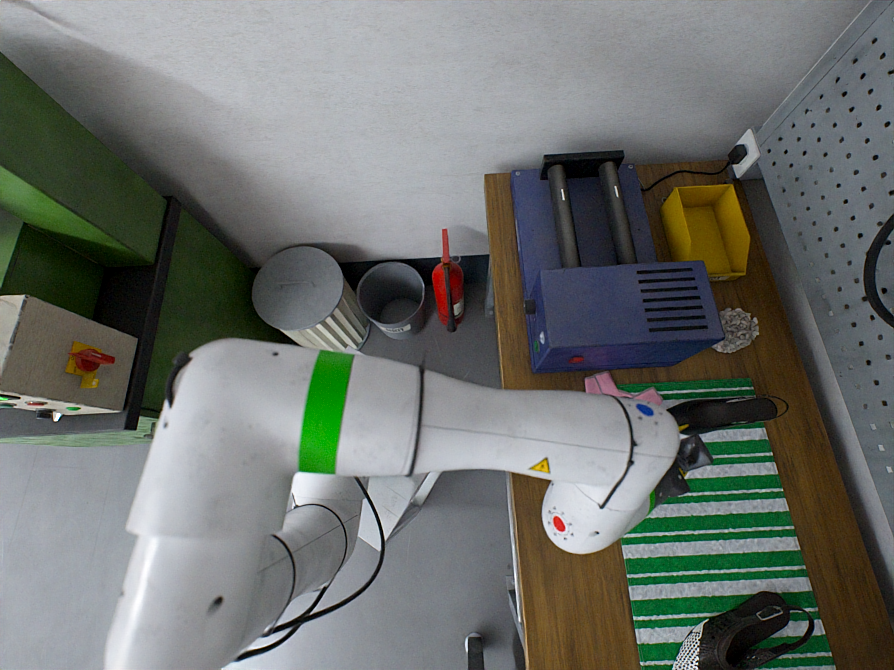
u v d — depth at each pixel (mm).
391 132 1054
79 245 960
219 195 1253
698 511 845
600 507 470
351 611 1511
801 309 1002
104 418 936
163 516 316
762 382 933
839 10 817
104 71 862
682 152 1175
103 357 847
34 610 1540
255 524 342
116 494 1668
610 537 504
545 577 818
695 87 971
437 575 1542
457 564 1552
